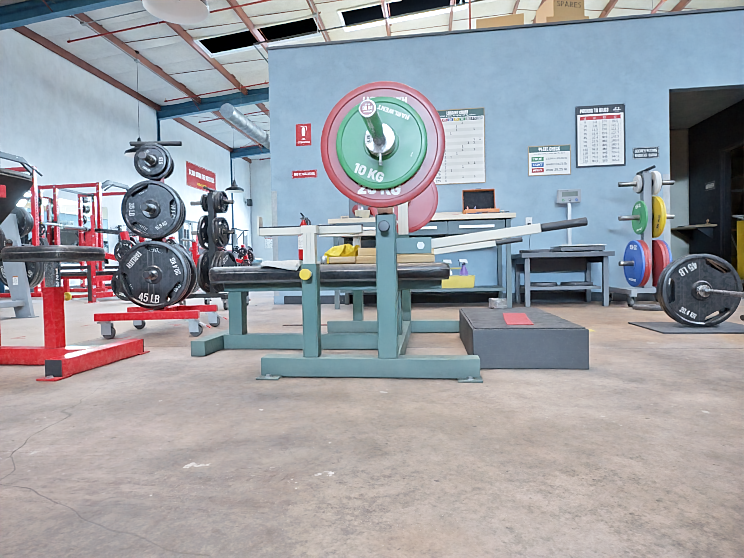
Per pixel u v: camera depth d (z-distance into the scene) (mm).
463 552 694
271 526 775
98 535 758
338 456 1057
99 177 12562
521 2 11600
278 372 1833
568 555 682
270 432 1220
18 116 10090
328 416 1342
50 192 10919
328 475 961
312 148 5396
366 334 2404
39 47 10666
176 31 10772
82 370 1990
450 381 1714
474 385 1650
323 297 5417
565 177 5025
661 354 2121
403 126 1651
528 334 1881
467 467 986
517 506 823
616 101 4937
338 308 4712
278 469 995
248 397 1556
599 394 1505
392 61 5247
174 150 16313
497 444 1107
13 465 1041
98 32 10437
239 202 21845
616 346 2344
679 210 7826
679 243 7838
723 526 746
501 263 5042
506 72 5082
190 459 1056
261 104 16154
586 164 4984
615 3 11090
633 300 4296
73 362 1941
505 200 5117
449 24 11926
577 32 4972
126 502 865
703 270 2853
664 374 1749
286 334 2463
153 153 3106
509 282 4478
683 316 2875
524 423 1248
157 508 841
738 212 8173
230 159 21110
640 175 4471
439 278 2227
